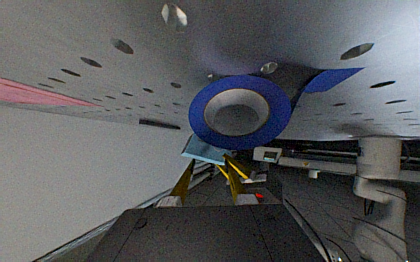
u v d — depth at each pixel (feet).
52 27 0.201
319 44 0.197
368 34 0.174
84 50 0.253
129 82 0.393
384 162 1.203
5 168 1.090
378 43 0.188
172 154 3.271
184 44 0.217
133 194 2.311
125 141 2.061
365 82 0.297
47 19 0.187
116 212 2.050
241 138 0.294
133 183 2.286
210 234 0.183
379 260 0.895
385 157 1.202
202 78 0.334
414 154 3.056
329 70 0.260
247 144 0.290
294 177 13.996
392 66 0.236
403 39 0.178
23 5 0.168
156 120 1.296
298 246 0.171
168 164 3.163
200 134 0.321
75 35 0.215
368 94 0.359
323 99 0.419
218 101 0.359
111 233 0.180
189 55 0.245
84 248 3.092
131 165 2.209
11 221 1.146
